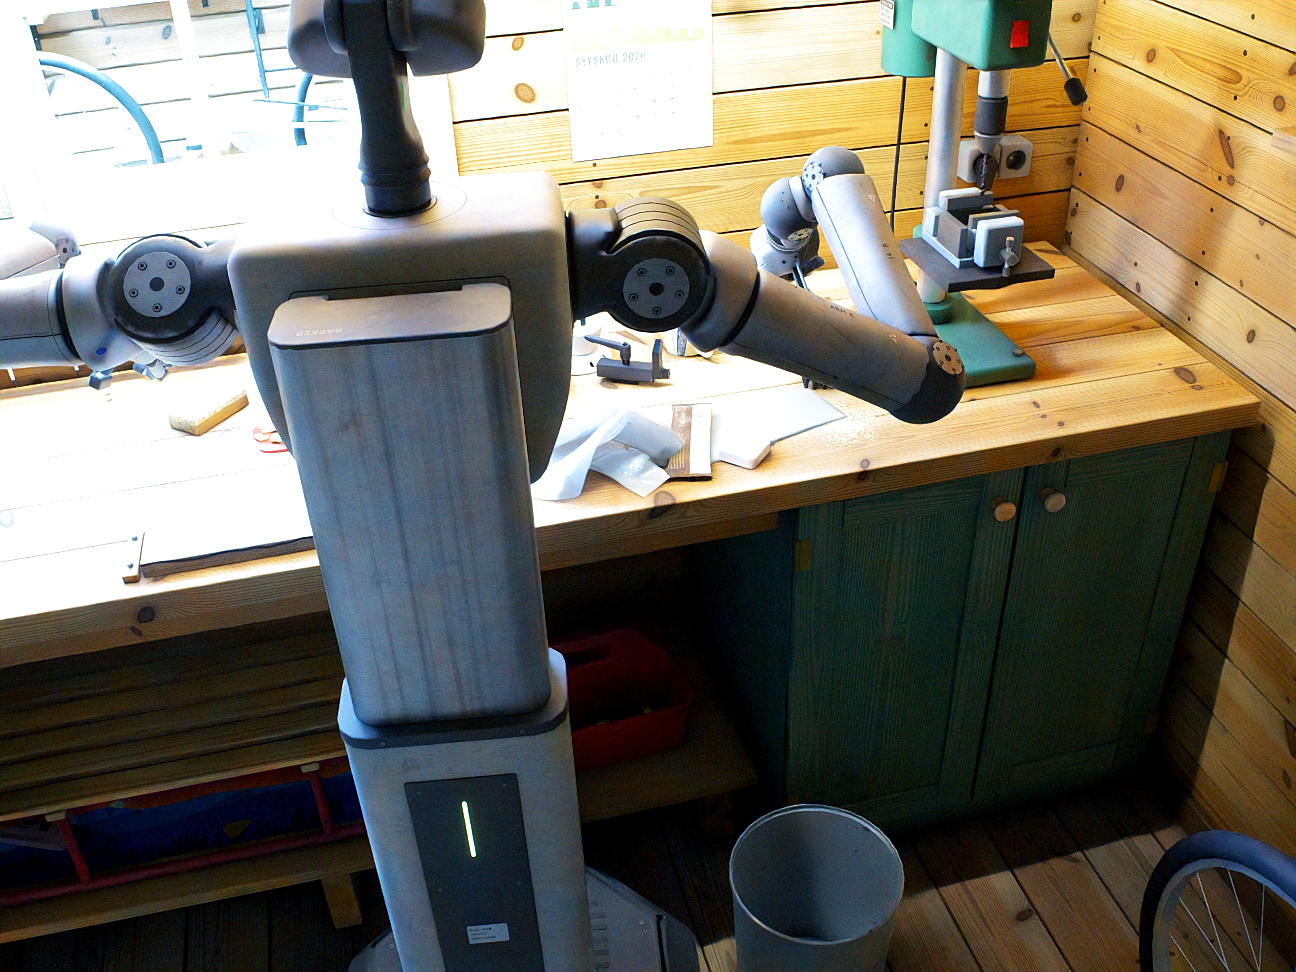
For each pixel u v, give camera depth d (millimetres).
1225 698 2068
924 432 1755
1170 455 1865
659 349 1856
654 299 1185
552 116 1966
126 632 1599
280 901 2182
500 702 1220
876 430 1764
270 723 2008
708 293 1202
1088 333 1992
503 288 1059
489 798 1270
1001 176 2175
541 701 1234
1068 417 1775
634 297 1182
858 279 1391
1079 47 2125
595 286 1168
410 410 1028
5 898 1947
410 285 1089
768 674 2049
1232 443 1948
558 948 1424
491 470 1068
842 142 2114
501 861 1326
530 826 1303
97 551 1586
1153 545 1971
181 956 2088
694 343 1233
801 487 1669
